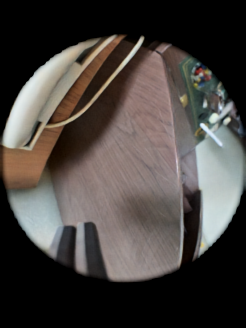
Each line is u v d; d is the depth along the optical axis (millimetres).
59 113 170
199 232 271
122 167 176
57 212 323
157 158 142
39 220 272
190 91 255
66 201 286
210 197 1042
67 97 156
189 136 564
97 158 216
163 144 138
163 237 128
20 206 256
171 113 134
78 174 255
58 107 161
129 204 163
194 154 887
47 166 396
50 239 260
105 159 201
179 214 120
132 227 157
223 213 942
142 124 159
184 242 261
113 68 208
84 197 234
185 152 870
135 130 165
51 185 363
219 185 1001
